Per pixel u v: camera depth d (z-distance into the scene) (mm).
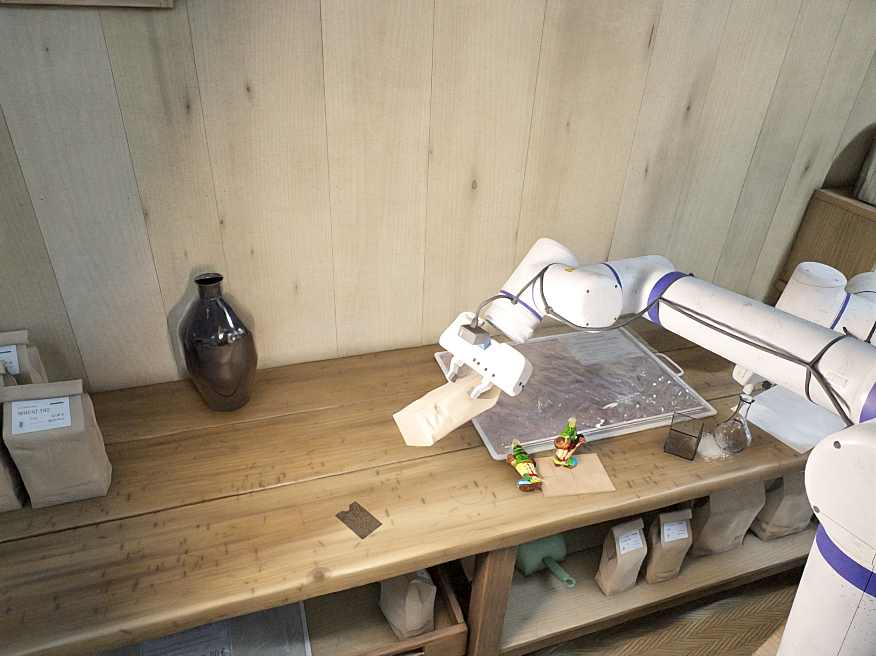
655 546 1742
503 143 1677
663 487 1447
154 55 1308
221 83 1377
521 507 1372
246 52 1361
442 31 1473
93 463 1299
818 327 799
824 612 628
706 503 1805
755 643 1928
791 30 1787
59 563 1193
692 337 954
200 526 1285
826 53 1870
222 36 1330
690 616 1999
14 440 1214
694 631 1954
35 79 1262
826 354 758
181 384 1702
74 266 1479
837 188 2169
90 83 1297
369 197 1632
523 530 1329
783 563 1905
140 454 1459
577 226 1904
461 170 1678
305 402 1659
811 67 1879
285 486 1393
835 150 2090
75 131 1333
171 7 1254
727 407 1730
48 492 1286
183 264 1563
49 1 1185
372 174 1602
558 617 1693
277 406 1638
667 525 1721
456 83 1549
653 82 1729
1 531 1250
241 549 1240
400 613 1504
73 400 1256
